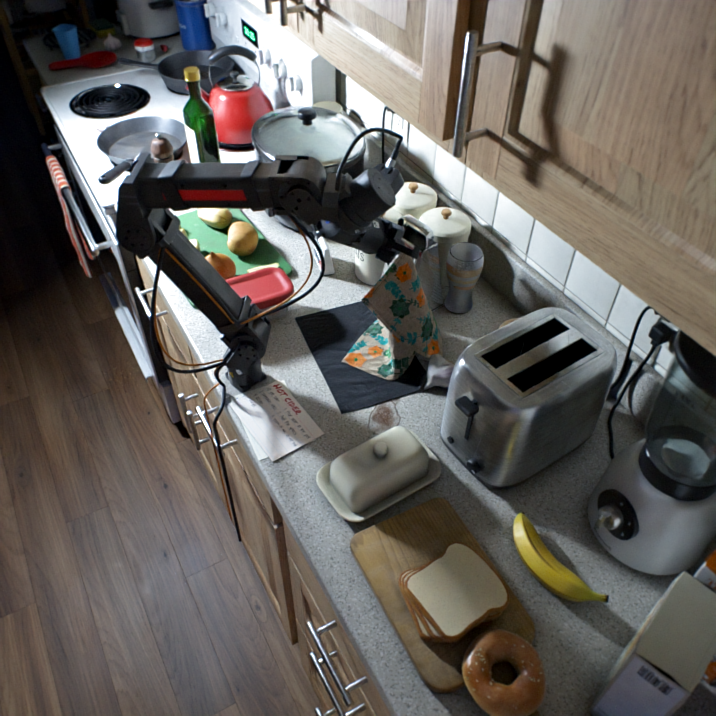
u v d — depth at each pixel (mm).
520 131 733
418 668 849
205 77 2107
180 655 1770
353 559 972
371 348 1275
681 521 873
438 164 1465
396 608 902
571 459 1099
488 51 696
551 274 1259
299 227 1017
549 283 1261
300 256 1481
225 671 1742
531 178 732
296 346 1281
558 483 1066
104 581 1914
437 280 1311
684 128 549
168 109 1985
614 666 829
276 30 1775
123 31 2342
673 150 565
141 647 1784
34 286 2839
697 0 503
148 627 1822
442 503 1018
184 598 1880
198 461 2209
